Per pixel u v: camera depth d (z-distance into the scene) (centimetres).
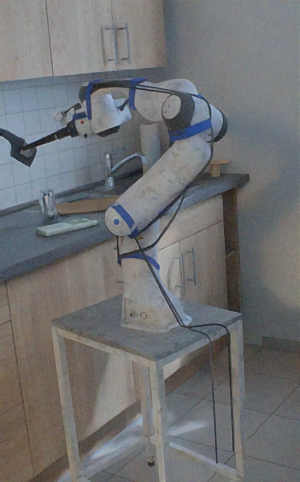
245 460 221.8
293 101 314.1
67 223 248.8
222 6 321.3
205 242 313.1
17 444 221.3
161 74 349.5
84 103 217.7
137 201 194.2
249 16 315.1
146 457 256.7
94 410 254.2
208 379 324.4
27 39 245.1
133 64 299.2
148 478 249.3
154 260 205.0
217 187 310.3
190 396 309.3
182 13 333.9
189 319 205.9
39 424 229.5
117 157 348.6
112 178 327.2
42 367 228.7
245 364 337.0
